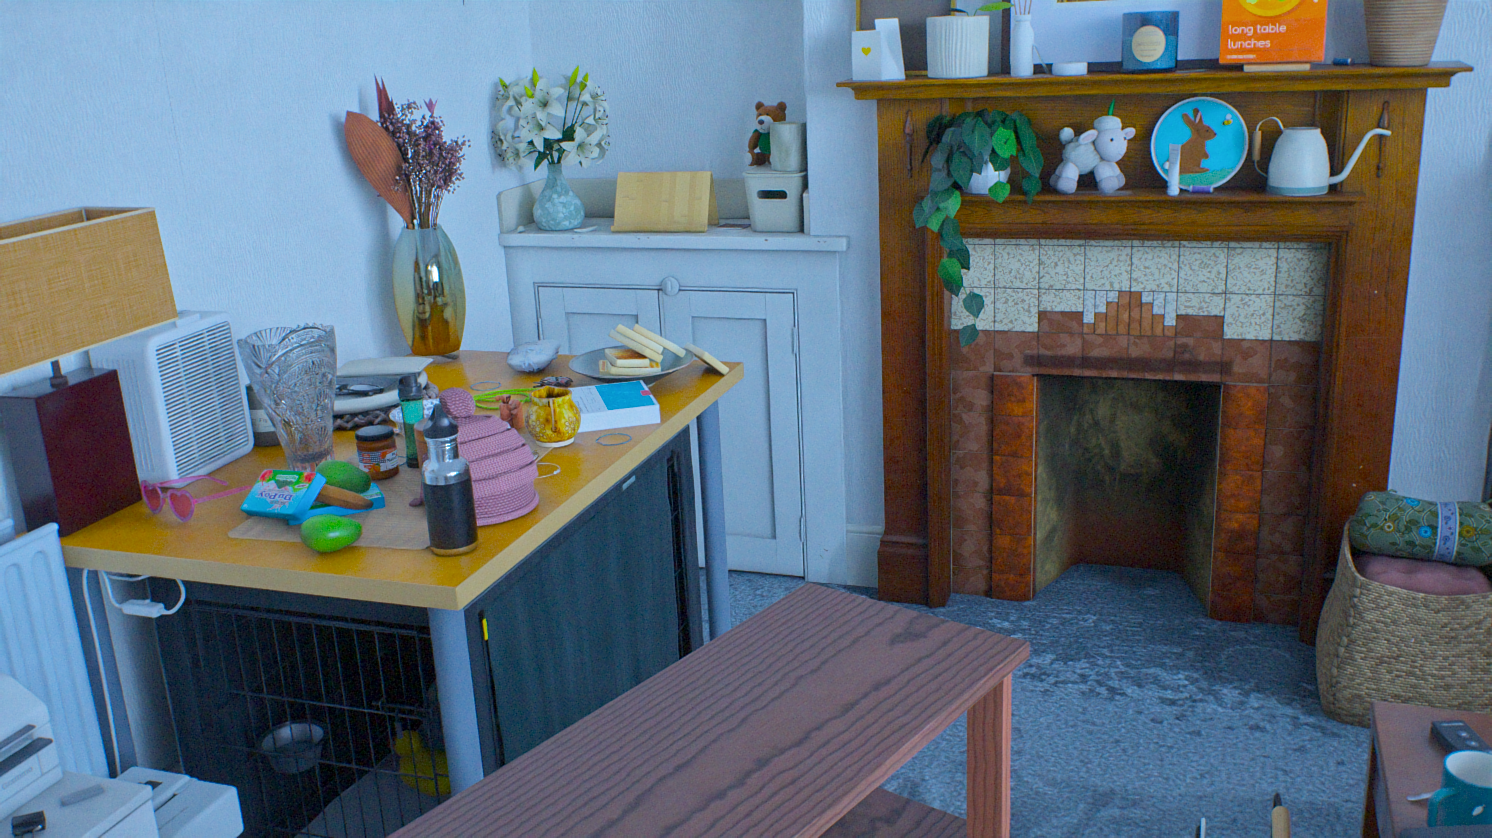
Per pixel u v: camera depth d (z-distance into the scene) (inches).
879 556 136.05
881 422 135.70
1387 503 111.37
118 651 95.25
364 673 112.17
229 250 103.54
